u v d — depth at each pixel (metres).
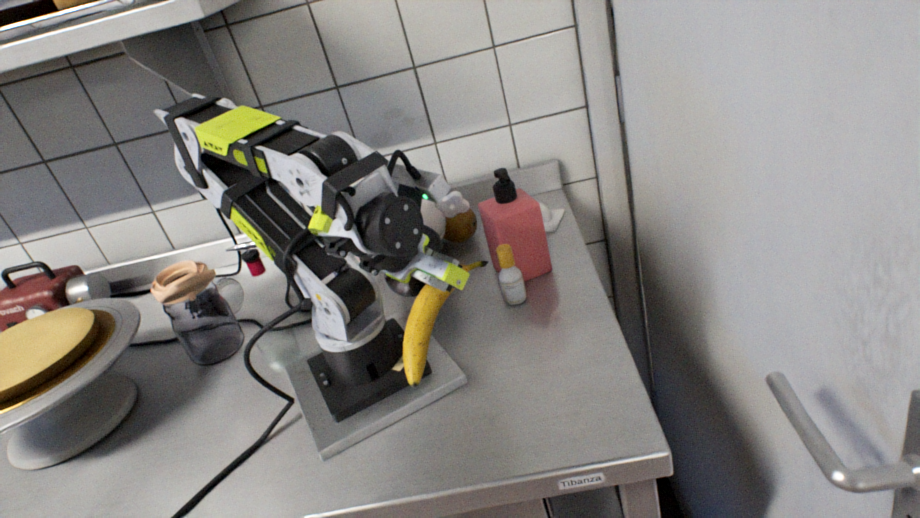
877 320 0.460
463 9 1.079
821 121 0.476
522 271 0.972
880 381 0.475
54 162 1.206
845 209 0.469
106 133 1.178
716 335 0.887
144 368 1.043
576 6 1.072
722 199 0.735
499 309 0.939
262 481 0.754
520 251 0.955
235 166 0.796
